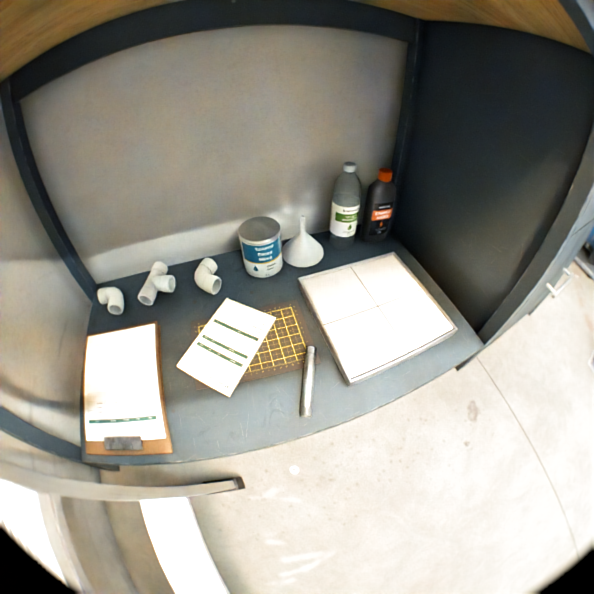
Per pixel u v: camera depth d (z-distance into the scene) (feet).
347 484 1.441
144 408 1.316
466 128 1.584
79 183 1.584
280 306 2.074
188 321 1.930
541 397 1.720
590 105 0.589
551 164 1.014
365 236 2.642
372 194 2.320
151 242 2.268
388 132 2.386
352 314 1.960
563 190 0.981
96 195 1.731
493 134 1.373
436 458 1.527
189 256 2.550
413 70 1.750
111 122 1.428
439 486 1.325
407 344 1.753
